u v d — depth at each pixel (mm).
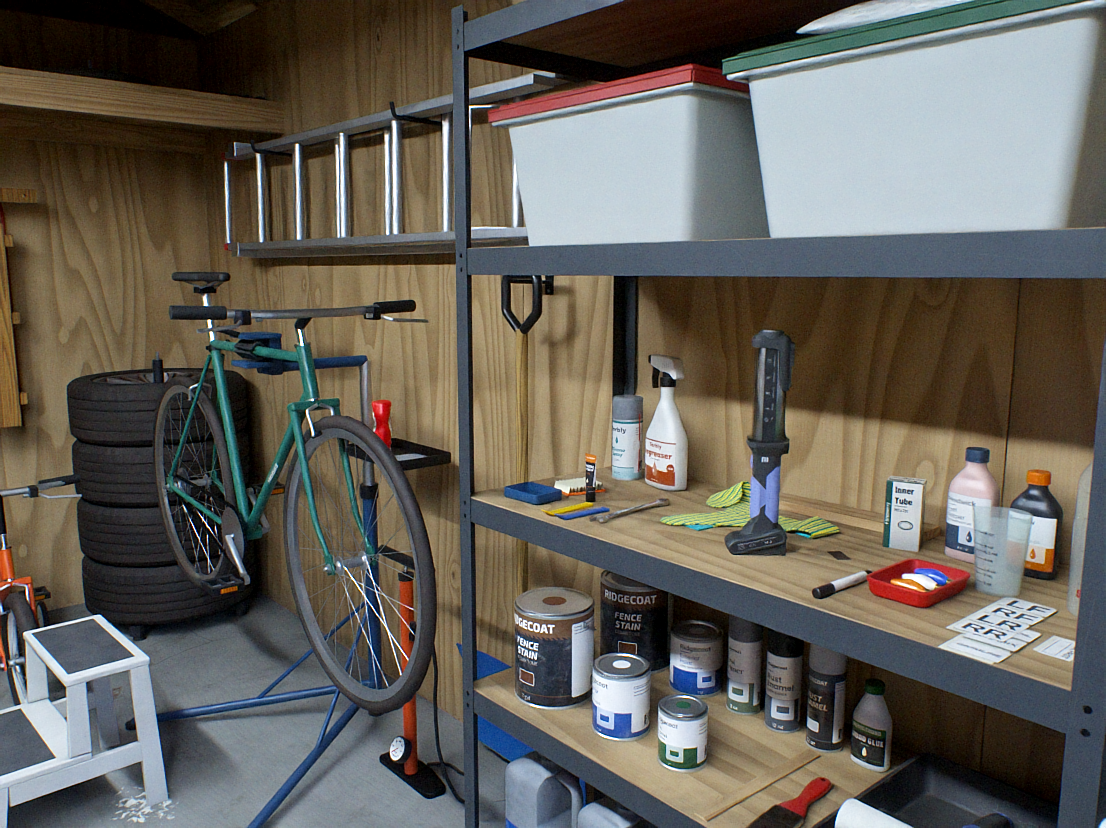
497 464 2468
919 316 1517
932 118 1064
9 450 3495
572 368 2194
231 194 3408
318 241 2811
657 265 1335
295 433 2109
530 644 1739
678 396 1944
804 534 1508
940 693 1559
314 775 2464
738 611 1287
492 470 2489
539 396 2301
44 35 3404
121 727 2722
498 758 2550
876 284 1570
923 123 1074
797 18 1561
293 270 3297
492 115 1638
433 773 2445
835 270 1114
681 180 1373
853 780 1506
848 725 1689
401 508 1875
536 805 1794
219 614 3618
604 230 1516
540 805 1796
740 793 1461
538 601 1790
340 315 2174
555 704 1743
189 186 3811
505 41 1718
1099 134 989
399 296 2762
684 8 1502
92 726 2728
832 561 1379
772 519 1404
